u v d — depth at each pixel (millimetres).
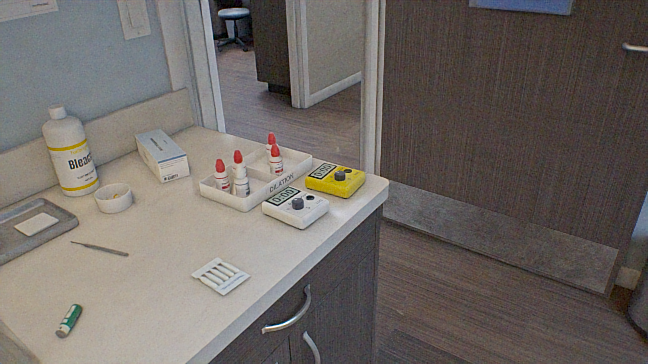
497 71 1757
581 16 1515
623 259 1893
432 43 1867
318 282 836
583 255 1844
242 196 860
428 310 1856
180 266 714
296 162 1003
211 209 856
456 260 2123
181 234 789
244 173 847
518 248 2009
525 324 1772
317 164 1002
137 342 584
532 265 2001
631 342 1672
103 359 561
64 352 571
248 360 713
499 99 1797
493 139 1878
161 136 1034
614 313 1800
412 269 2078
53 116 850
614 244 1753
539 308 1842
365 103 2244
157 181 957
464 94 1874
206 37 2859
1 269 718
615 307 1828
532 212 1904
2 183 869
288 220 794
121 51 1024
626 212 1679
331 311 913
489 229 2058
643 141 1553
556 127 1710
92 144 1002
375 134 2276
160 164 930
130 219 835
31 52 871
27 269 717
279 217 806
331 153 3146
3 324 615
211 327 603
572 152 1711
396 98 2073
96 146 1011
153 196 904
